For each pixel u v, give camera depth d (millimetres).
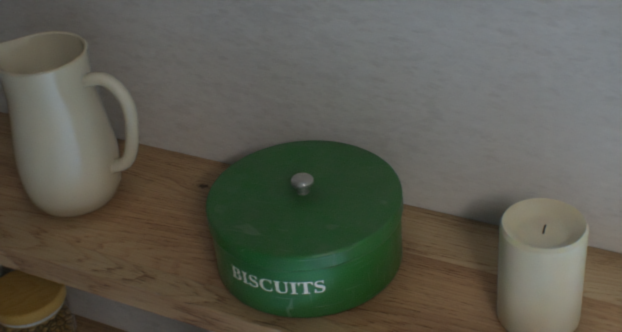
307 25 923
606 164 854
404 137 941
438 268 898
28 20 1098
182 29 998
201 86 1029
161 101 1069
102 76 941
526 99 856
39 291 1195
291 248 824
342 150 941
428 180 956
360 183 893
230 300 885
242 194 894
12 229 1002
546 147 873
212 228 861
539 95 848
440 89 892
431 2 848
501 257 794
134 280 919
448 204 960
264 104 1002
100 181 994
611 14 778
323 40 923
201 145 1078
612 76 806
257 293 856
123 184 1053
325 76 945
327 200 874
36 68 1001
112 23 1040
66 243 975
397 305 861
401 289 878
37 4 1078
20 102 937
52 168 965
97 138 978
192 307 886
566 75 825
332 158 931
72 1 1050
